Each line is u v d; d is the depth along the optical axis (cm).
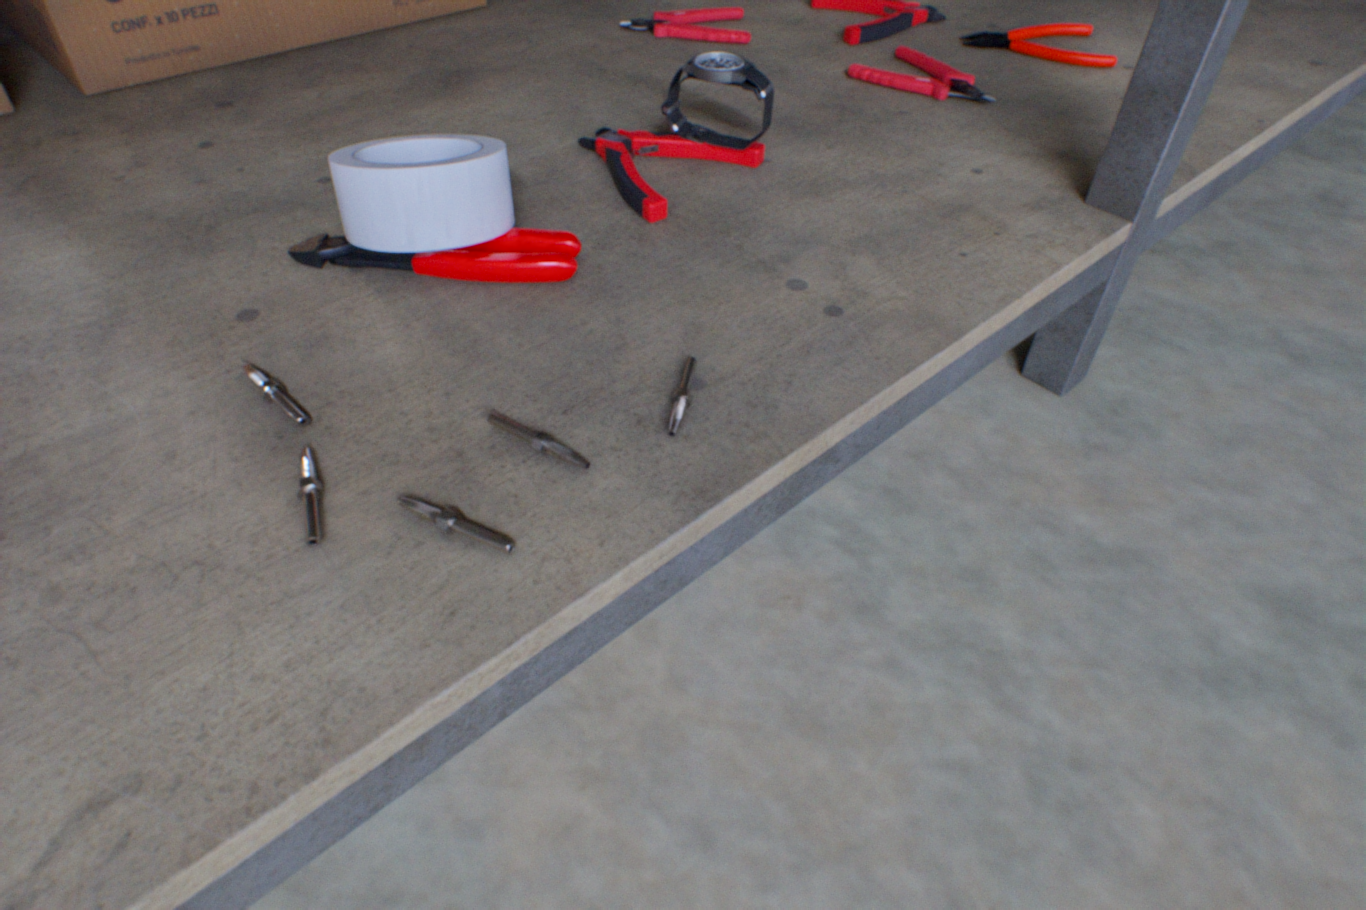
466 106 74.2
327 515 39.9
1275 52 88.8
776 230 60.1
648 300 53.4
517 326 51.1
